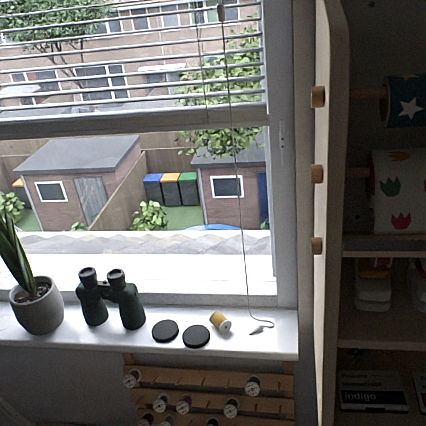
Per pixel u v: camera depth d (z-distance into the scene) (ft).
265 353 2.798
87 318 3.142
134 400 3.514
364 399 2.296
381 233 1.540
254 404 3.322
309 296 2.806
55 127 2.532
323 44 1.449
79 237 13.250
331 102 1.281
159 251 8.135
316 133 2.039
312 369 3.166
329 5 1.401
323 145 1.545
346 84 1.248
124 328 3.126
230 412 3.206
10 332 3.228
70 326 3.208
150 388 3.510
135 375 3.274
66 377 3.710
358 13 1.868
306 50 2.023
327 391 1.965
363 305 1.905
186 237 13.142
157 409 3.338
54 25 2.241
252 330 2.938
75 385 3.752
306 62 2.051
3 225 2.821
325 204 1.496
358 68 1.985
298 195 2.431
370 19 1.872
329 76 1.246
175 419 3.585
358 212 2.375
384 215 1.509
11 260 2.893
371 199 1.544
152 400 3.484
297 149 2.288
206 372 3.247
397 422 2.237
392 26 1.873
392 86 1.366
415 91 1.347
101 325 3.179
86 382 3.702
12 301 2.988
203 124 2.376
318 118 1.841
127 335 3.063
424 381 2.346
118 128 2.475
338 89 1.259
